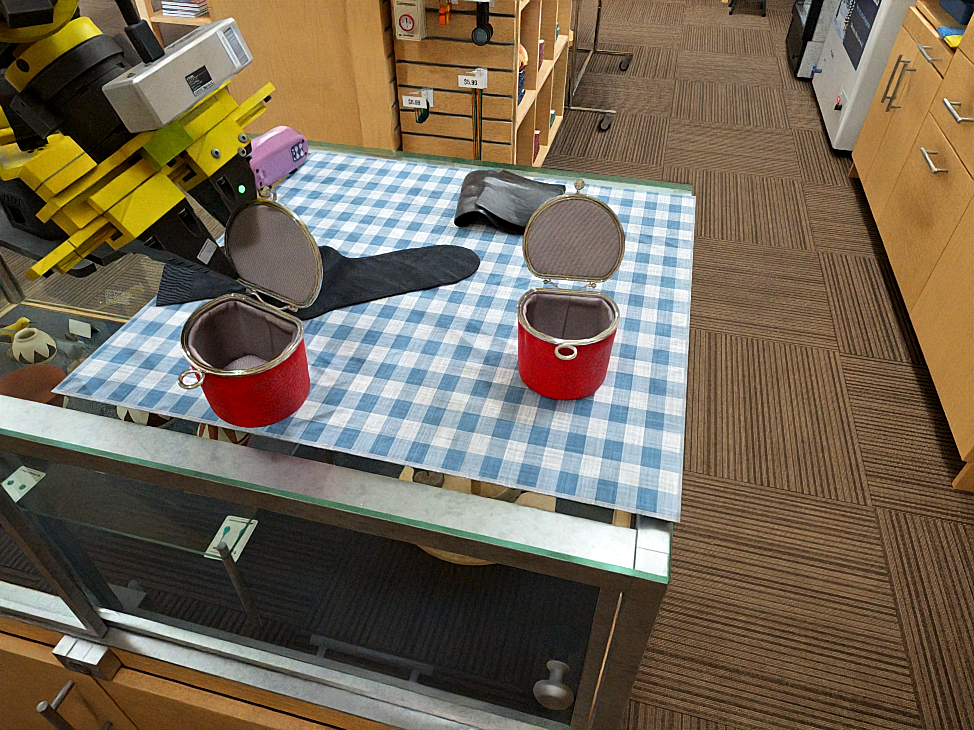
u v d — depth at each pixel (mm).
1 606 789
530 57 2337
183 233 417
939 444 1763
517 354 567
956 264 1794
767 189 2859
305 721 757
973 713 1256
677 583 1452
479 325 597
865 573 1474
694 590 1440
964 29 2166
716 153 3134
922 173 2120
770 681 1296
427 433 498
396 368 553
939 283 1871
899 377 1960
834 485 1657
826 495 1634
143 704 820
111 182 382
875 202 2497
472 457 481
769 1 5283
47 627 785
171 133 398
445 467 473
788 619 1392
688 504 1610
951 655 1338
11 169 637
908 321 2163
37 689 900
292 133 803
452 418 510
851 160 3080
